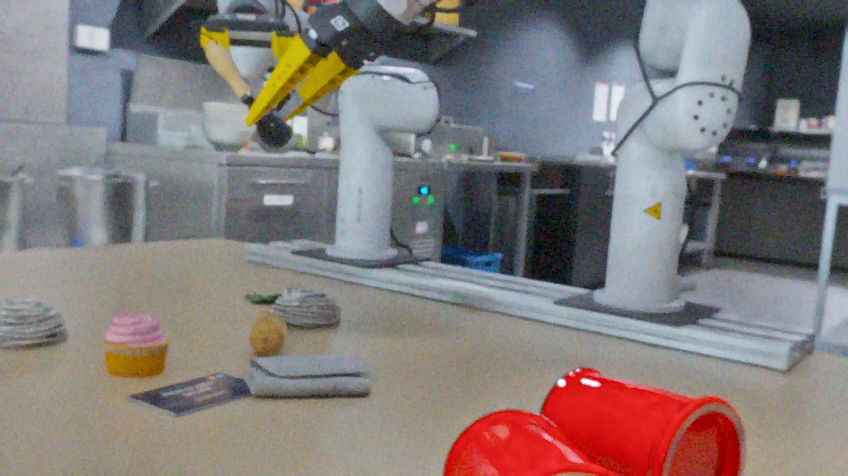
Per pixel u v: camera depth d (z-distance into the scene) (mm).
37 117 2991
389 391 816
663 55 1108
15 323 879
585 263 5694
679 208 1139
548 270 5643
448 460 509
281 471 607
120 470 589
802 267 8285
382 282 1367
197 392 765
